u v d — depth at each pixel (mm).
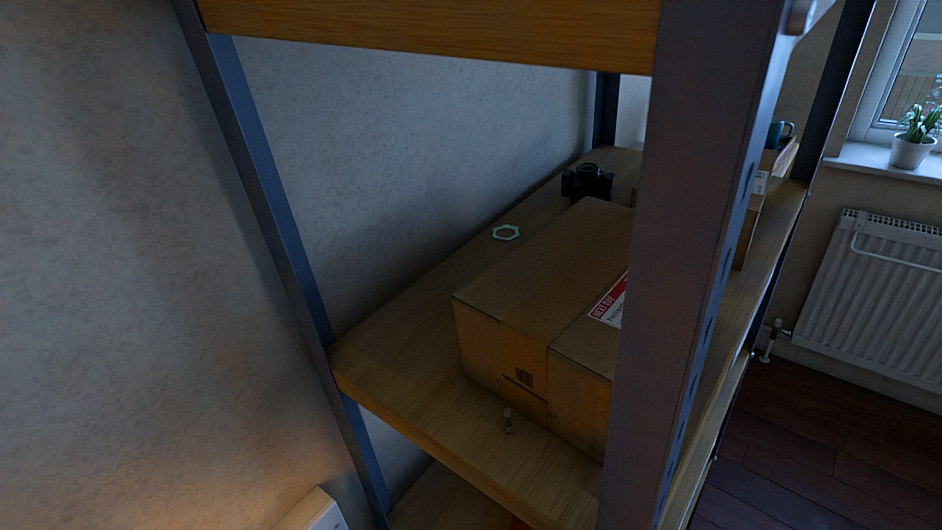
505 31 187
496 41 192
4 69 295
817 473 1641
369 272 601
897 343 1679
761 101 145
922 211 1530
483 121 693
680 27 147
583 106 931
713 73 148
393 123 559
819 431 1770
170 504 476
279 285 501
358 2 228
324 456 637
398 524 749
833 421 1799
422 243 666
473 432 444
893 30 1496
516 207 790
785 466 1670
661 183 176
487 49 197
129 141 358
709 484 1637
